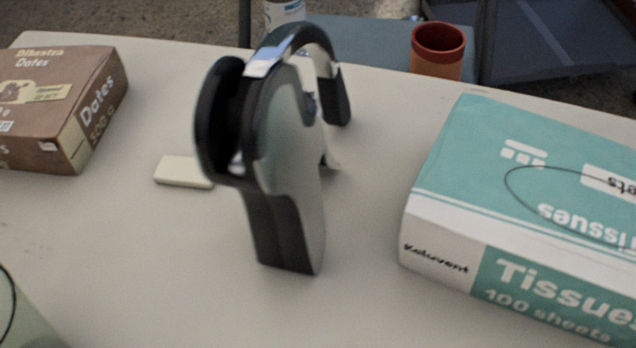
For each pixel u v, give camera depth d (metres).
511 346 0.317
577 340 0.315
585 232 0.293
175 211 0.395
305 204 0.299
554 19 1.530
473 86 0.462
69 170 0.414
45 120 0.397
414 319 0.333
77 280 0.361
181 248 0.374
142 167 0.423
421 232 0.315
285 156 0.254
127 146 0.438
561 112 0.438
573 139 0.337
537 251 0.288
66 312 0.345
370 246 0.368
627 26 1.500
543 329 0.322
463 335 0.324
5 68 0.449
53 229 0.390
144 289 0.355
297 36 0.265
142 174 0.418
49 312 0.345
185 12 1.872
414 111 0.445
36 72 0.438
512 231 0.297
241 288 0.353
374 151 0.420
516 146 0.335
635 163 0.322
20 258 0.374
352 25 0.982
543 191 0.313
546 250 0.288
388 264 0.359
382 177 0.404
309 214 0.310
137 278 0.361
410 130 0.432
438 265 0.332
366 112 0.447
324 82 0.364
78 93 0.413
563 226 0.295
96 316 0.343
